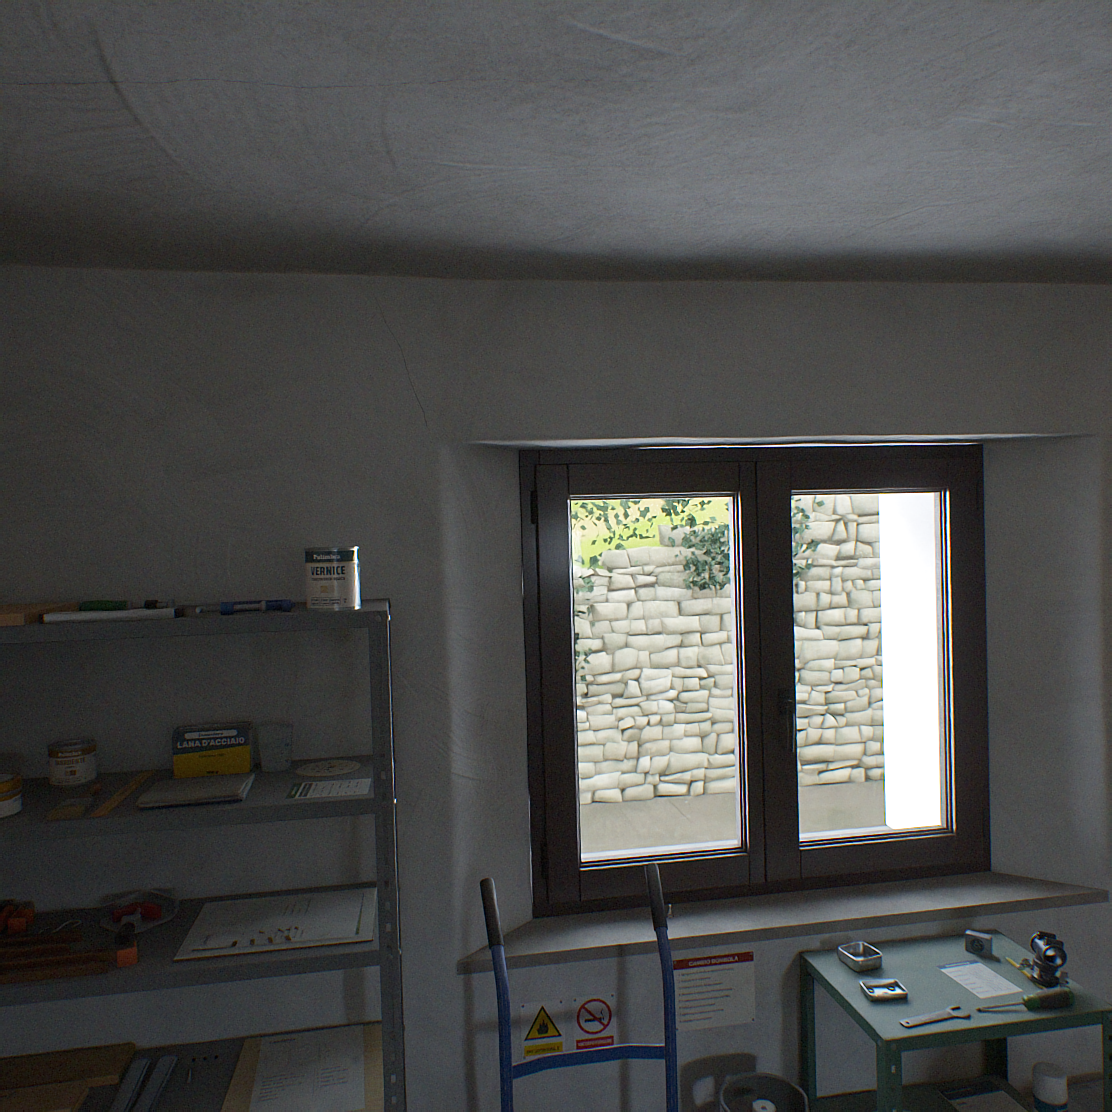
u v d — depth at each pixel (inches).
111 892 73.39
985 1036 70.22
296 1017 76.09
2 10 37.61
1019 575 92.91
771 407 82.60
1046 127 51.44
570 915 87.25
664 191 58.44
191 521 74.00
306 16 38.26
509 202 60.29
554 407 79.05
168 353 73.39
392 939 64.10
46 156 52.07
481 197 59.44
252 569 74.87
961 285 85.62
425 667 77.45
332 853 76.39
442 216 62.75
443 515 77.75
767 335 82.50
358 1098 66.21
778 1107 78.06
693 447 88.89
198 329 73.79
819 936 84.23
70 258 70.05
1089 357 88.24
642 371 80.46
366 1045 73.17
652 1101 81.66
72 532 72.42
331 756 76.25
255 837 75.28
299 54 41.04
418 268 74.83
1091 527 89.31
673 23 38.75
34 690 72.14
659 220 64.03
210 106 46.27
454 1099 78.59
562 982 80.03
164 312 73.25
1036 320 87.16
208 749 70.89
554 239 67.42
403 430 76.88
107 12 37.79
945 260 78.15
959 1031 69.82
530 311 78.61
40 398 71.77
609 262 74.22
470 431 77.84
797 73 43.28
